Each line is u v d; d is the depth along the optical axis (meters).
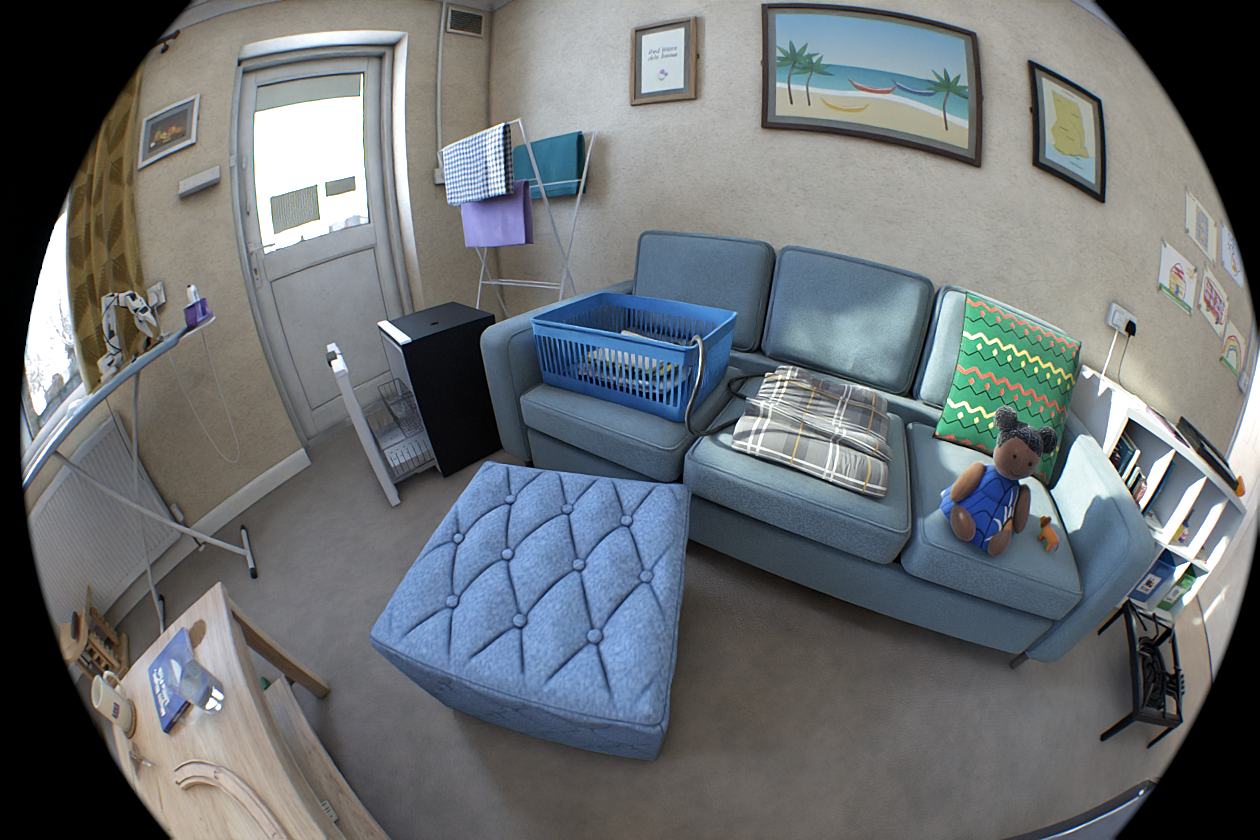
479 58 1.268
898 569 0.676
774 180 1.119
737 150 1.122
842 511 0.663
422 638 0.449
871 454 0.689
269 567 0.858
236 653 0.286
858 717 0.623
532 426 1.064
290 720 0.398
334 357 0.981
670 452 0.840
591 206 1.558
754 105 0.991
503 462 1.441
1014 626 0.517
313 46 0.582
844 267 0.968
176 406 0.686
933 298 0.862
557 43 1.137
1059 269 0.652
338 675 0.639
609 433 0.899
